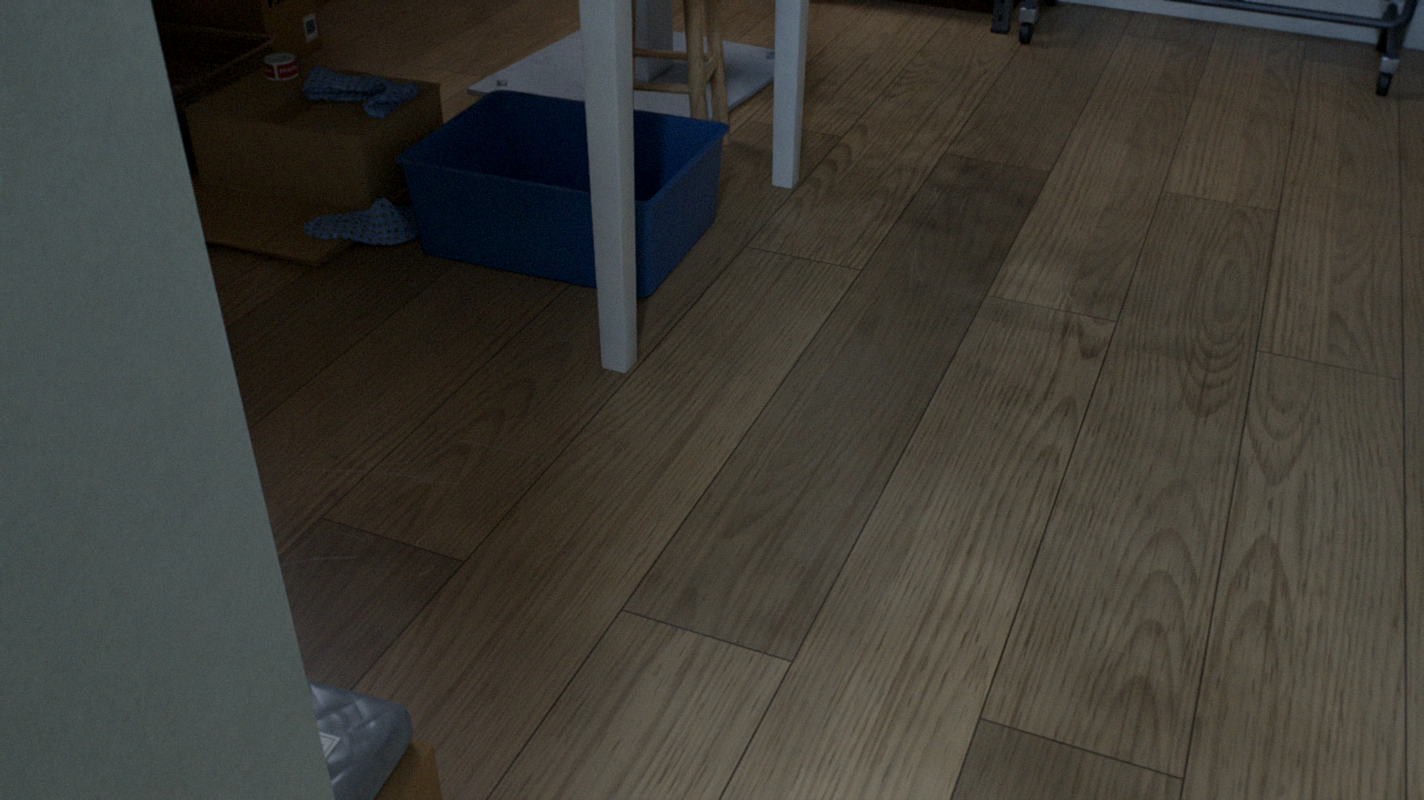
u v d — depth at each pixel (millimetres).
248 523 590
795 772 1210
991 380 1757
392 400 1707
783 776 1206
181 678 570
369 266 2006
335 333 1843
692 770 1211
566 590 1411
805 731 1250
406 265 2009
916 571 1440
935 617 1381
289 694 649
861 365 1785
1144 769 1214
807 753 1228
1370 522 1515
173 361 523
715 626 1367
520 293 1940
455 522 1503
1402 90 2665
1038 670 1318
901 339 1841
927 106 2561
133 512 521
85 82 452
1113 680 1307
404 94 2124
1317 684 1304
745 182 2265
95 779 534
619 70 1533
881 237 2098
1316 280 1994
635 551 1464
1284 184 2280
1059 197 2227
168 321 515
